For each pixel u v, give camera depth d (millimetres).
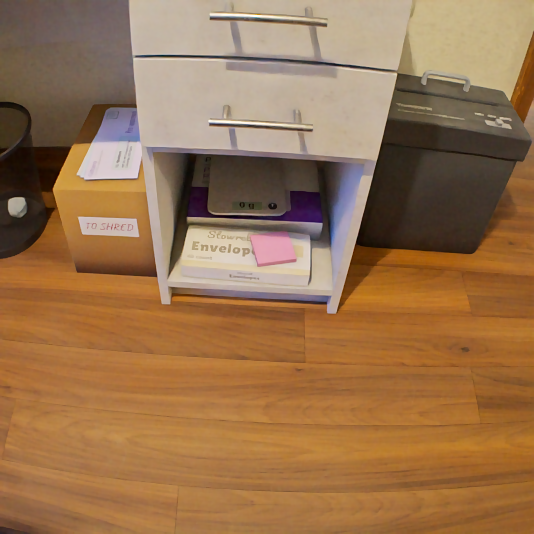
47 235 1198
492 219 1325
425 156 1016
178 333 1048
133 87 1160
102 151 1012
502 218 1331
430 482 870
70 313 1061
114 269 1120
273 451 901
